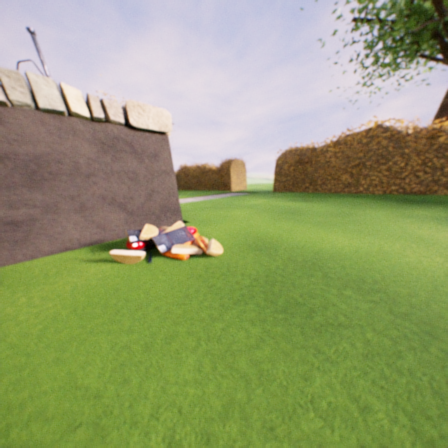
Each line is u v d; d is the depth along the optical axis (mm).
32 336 333
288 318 350
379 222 1033
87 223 838
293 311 368
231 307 388
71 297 448
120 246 812
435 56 3677
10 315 392
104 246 821
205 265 590
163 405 221
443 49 3341
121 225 954
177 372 259
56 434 199
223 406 217
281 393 228
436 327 315
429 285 434
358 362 262
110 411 217
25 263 668
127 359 281
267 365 263
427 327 316
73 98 683
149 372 260
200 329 333
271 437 189
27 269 617
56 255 735
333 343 293
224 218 1334
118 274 554
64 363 279
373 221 1061
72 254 739
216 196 3849
